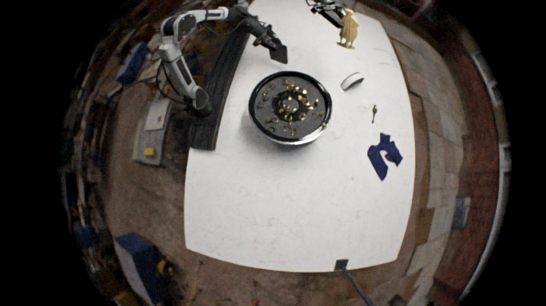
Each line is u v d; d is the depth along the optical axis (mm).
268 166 599
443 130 1587
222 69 593
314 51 656
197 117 560
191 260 1399
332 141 613
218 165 595
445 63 1875
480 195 770
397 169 610
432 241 1407
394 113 637
